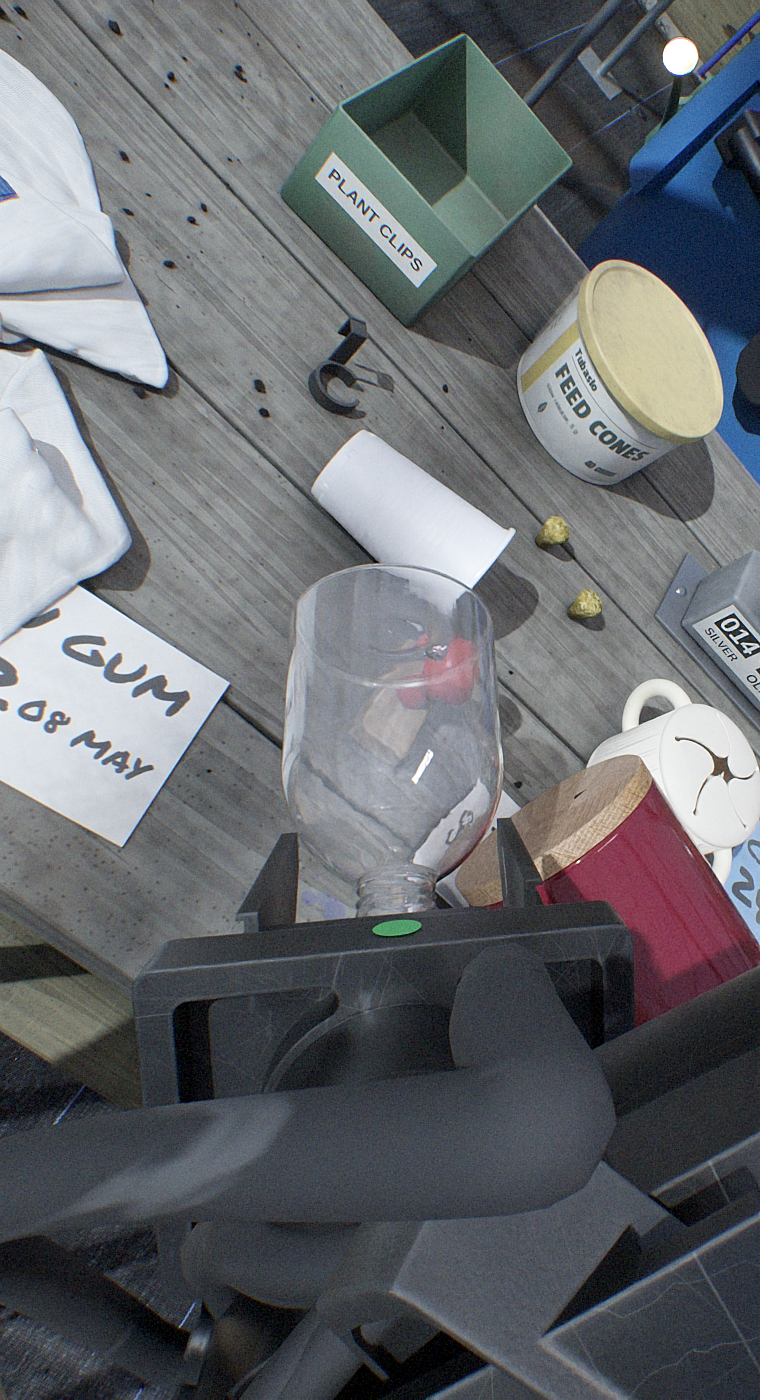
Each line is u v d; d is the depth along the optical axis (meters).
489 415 0.625
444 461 0.584
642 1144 0.109
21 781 0.374
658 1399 0.083
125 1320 0.117
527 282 0.696
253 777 0.441
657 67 2.794
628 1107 0.120
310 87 0.605
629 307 0.625
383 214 0.543
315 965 0.190
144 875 0.396
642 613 0.672
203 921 0.407
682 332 0.661
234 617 0.458
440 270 0.558
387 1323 0.087
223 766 0.433
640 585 0.680
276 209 0.553
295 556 0.492
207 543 0.460
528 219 0.720
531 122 0.636
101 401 0.445
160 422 0.462
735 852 0.659
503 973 0.054
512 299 0.678
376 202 0.539
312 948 0.194
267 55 0.585
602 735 0.607
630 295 0.630
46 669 0.392
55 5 0.493
